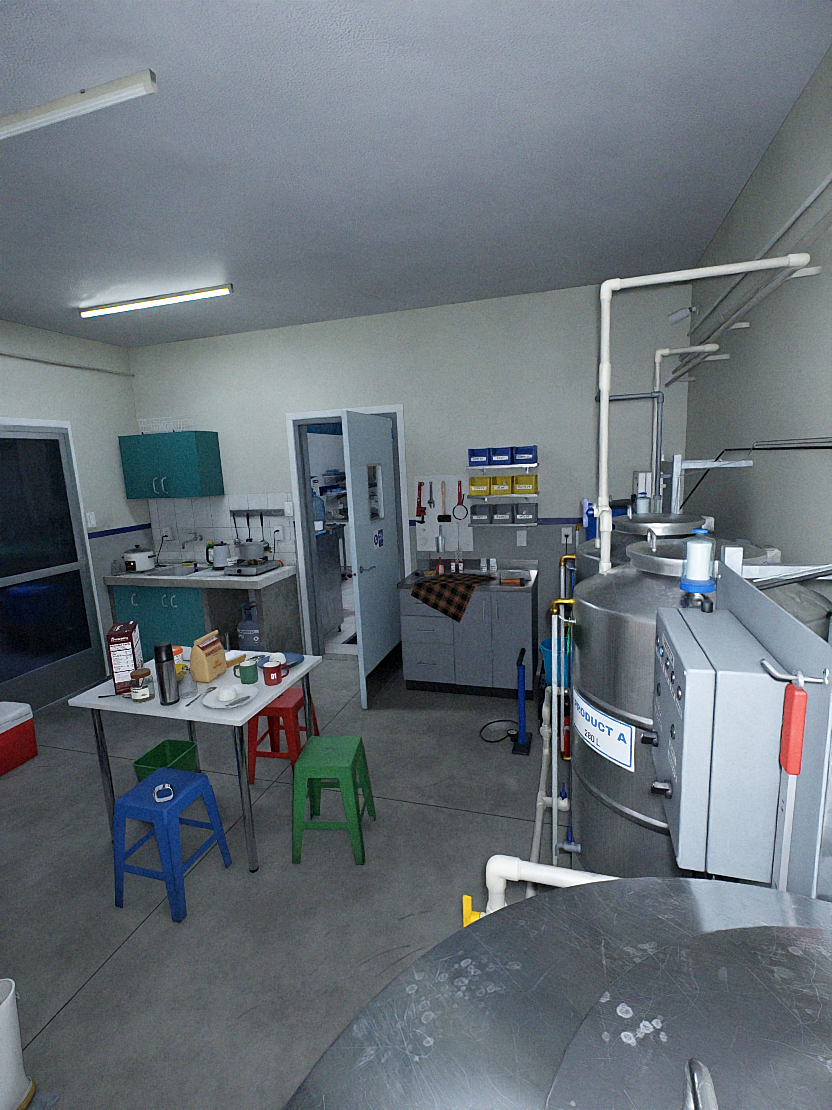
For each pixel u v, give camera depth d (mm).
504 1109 322
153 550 5055
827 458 1518
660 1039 294
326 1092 385
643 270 3340
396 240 2711
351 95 1628
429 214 2441
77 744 3424
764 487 2039
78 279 3041
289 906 2085
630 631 1211
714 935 360
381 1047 405
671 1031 298
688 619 892
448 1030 398
